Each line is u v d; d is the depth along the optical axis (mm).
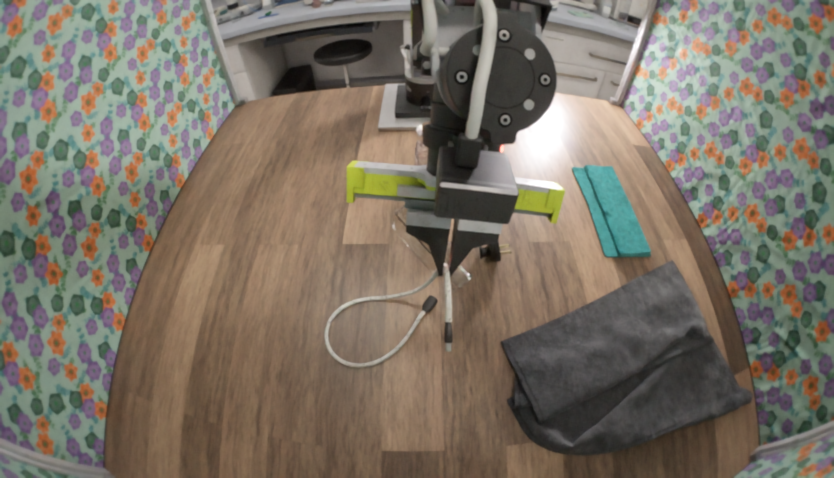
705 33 370
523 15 159
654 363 348
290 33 1320
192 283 439
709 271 446
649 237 495
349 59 1407
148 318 394
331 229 505
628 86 721
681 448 272
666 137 599
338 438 321
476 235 264
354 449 314
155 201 486
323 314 419
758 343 308
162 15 381
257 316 413
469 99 149
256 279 448
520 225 510
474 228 258
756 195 336
